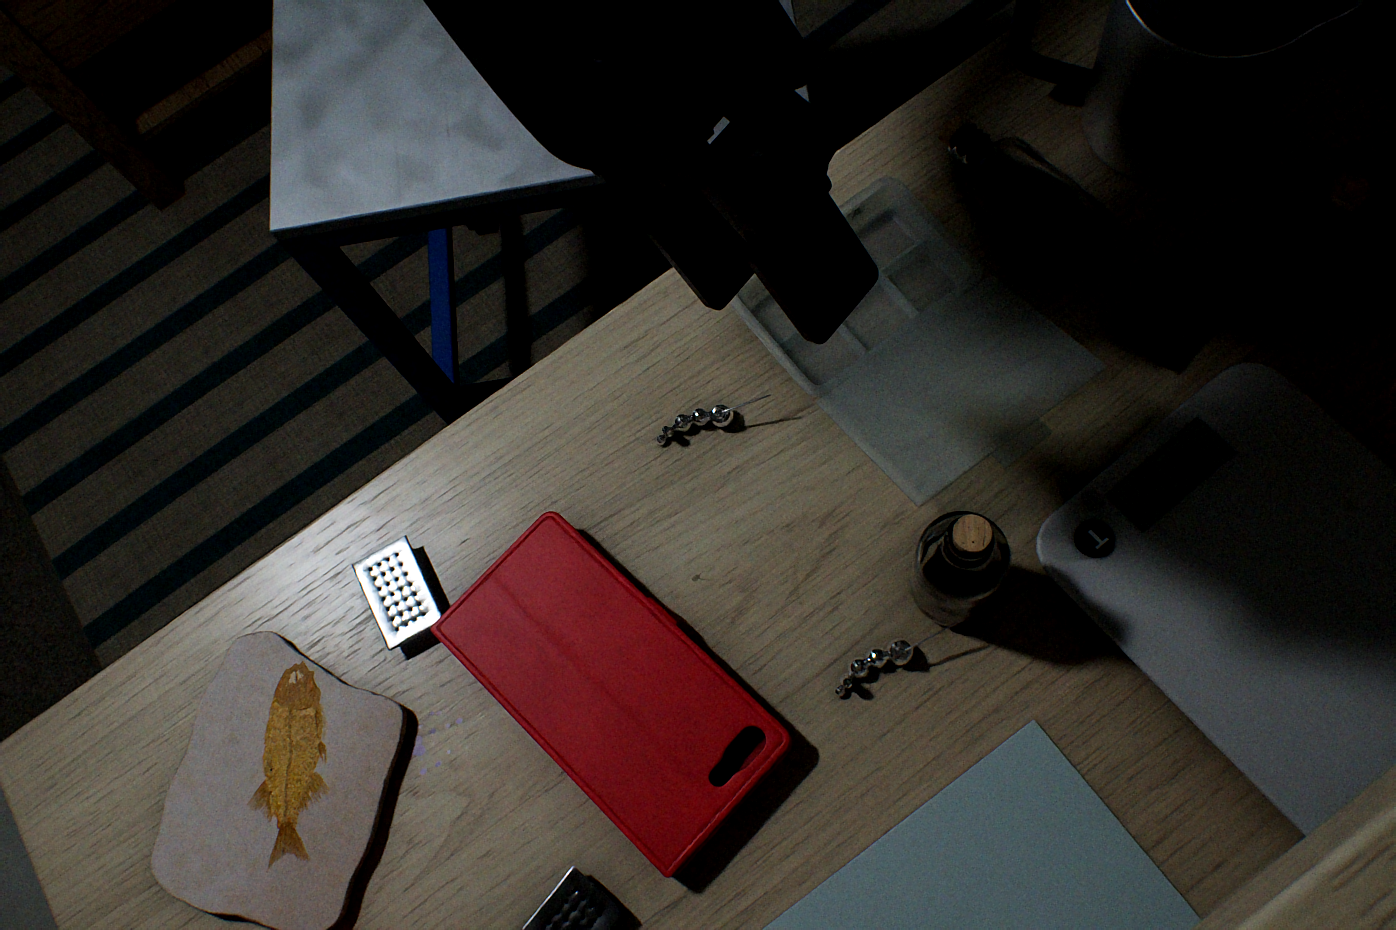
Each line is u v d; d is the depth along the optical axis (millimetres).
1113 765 516
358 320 1058
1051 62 604
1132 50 533
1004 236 609
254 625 595
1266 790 488
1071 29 646
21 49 1352
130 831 568
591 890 518
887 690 540
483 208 911
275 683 574
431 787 555
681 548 577
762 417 594
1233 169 604
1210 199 600
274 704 570
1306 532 520
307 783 555
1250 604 513
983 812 515
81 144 1723
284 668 576
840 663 548
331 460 1490
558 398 614
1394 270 574
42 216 1689
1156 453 541
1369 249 579
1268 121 610
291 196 915
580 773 528
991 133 631
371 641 584
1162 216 601
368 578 583
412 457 615
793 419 592
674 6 275
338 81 946
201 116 1709
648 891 525
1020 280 600
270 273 1600
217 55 1593
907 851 514
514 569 566
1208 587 518
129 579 1474
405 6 963
